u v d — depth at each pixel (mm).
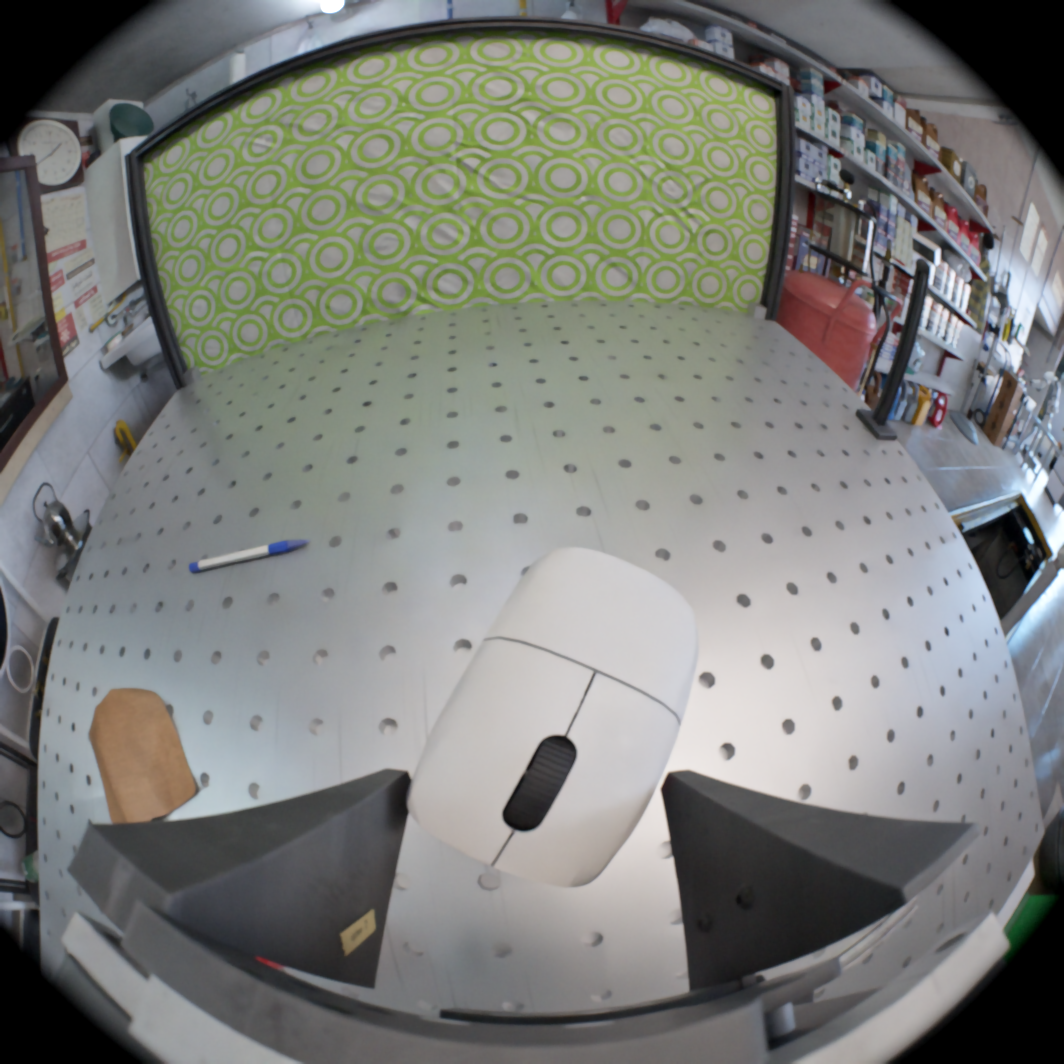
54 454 619
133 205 247
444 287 620
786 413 446
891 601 269
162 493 395
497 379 484
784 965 93
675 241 576
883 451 411
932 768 157
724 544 321
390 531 342
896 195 738
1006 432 1731
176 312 499
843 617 267
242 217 414
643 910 156
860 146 554
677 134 397
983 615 231
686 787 85
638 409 439
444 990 117
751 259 592
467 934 150
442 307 649
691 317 634
